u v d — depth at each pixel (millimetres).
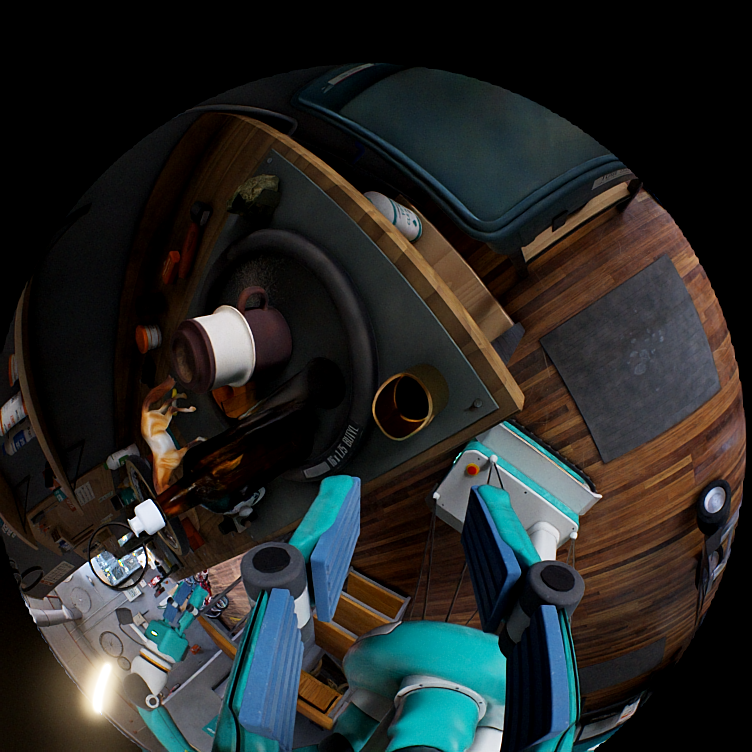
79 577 4330
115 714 1999
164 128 151
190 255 384
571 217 517
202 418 573
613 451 900
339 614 1955
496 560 67
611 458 913
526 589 57
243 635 51
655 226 443
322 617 72
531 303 876
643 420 792
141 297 456
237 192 256
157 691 279
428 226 734
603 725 1092
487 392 270
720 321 367
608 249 637
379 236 258
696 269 370
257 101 231
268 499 555
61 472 523
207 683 2617
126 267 424
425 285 260
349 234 268
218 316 289
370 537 1801
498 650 365
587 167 148
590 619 1202
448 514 1231
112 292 452
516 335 644
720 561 469
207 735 2133
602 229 612
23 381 224
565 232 549
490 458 952
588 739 871
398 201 735
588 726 1274
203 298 394
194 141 248
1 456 324
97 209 227
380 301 286
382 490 1586
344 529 82
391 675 439
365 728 474
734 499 490
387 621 1700
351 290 279
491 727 405
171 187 323
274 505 552
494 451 1015
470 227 261
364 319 287
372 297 289
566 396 939
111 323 526
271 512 571
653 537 887
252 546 710
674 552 824
